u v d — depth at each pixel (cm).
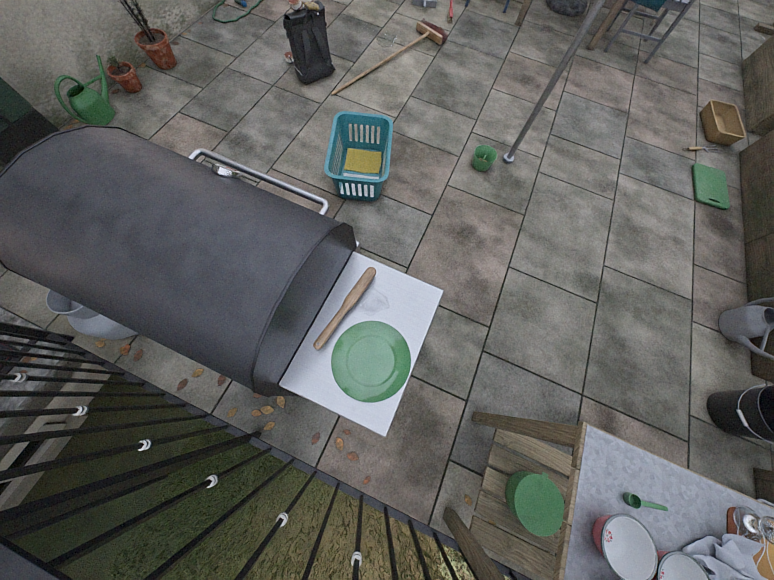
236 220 58.7
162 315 55.7
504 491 122.3
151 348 154.1
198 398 146.9
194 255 55.1
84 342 152.9
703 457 153.0
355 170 206.8
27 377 88.9
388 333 75.6
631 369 168.0
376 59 255.8
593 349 170.9
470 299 177.2
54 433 68.6
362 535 320.1
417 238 190.7
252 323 52.9
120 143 66.8
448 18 283.5
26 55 177.1
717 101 250.3
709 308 186.4
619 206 212.7
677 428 157.6
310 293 66.0
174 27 244.5
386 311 79.3
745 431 146.7
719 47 301.5
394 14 283.0
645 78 273.2
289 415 146.8
